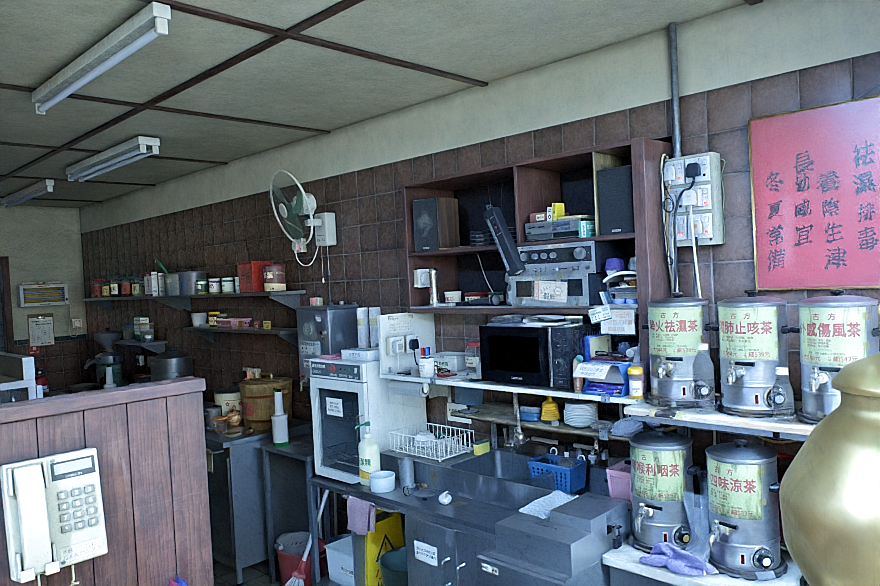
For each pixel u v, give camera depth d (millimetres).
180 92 3068
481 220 3393
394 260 3675
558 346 2508
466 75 3024
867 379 663
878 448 637
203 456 1630
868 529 615
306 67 2801
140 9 2142
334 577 3527
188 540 1600
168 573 1565
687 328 2222
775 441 2330
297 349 4367
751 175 2333
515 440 2712
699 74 2471
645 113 2624
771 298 2070
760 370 2041
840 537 633
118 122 3511
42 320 6730
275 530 4060
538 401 3055
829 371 1833
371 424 3264
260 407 4114
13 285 6562
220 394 4393
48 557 1311
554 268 2651
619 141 2707
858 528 621
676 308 2226
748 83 2355
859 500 628
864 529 617
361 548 3155
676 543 2151
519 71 3004
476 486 2826
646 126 2624
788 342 2310
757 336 2038
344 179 3937
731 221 2420
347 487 3097
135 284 5546
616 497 2411
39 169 4766
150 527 1537
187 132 3861
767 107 2315
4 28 2240
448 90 3255
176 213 5460
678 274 2568
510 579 2175
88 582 1442
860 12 2112
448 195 3485
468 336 3330
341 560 3468
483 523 2559
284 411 4185
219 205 4969
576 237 2661
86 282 6967
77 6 2097
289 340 4252
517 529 2218
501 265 3320
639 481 2199
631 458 2239
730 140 2407
